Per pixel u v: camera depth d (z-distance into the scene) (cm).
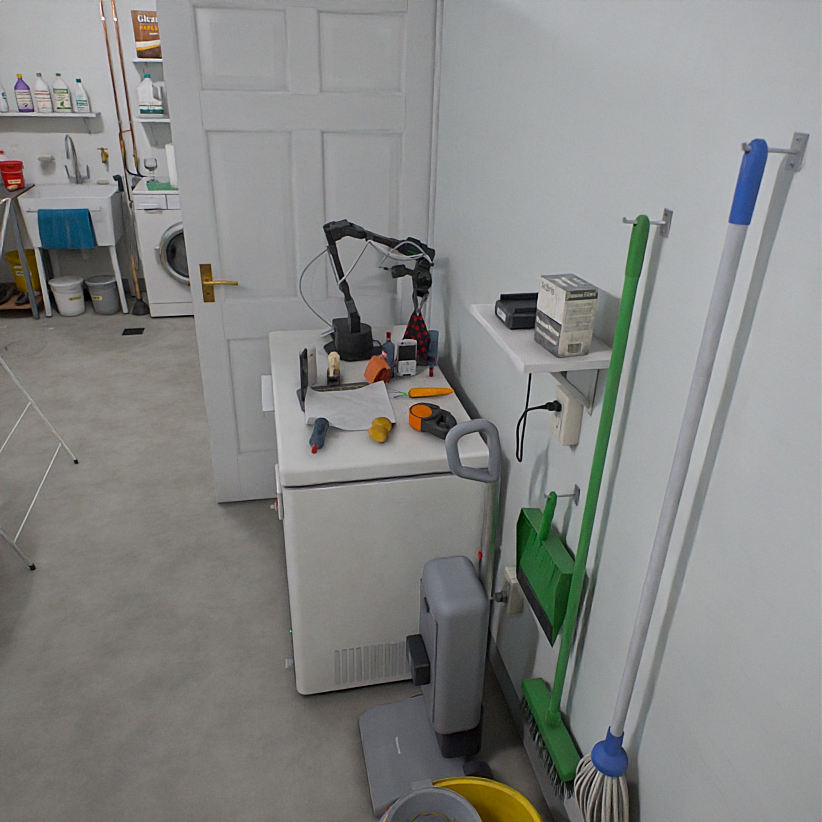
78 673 220.7
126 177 525.7
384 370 213.1
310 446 184.9
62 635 234.7
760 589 96.5
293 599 194.8
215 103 233.2
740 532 99.8
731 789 106.3
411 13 232.4
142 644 232.1
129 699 212.4
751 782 101.5
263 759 195.7
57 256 529.4
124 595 252.6
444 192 243.4
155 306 506.8
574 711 163.8
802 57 82.4
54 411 377.5
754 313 93.7
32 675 219.5
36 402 386.4
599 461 130.5
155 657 227.3
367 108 243.2
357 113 243.3
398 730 196.6
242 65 230.0
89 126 506.1
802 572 88.5
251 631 238.7
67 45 481.4
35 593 252.2
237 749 198.3
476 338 218.8
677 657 118.5
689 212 106.1
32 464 329.4
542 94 156.1
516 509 193.6
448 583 166.4
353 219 260.2
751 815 102.1
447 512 191.2
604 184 131.4
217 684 218.4
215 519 294.9
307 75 234.8
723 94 96.6
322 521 183.6
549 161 155.0
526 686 174.2
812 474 85.6
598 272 136.2
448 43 225.3
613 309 131.5
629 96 120.5
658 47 110.9
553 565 159.1
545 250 160.8
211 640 234.5
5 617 241.3
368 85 240.7
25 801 183.0
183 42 223.5
